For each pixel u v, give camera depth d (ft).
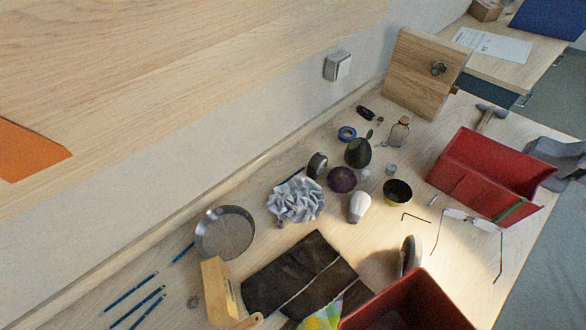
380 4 2.364
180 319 1.838
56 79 1.075
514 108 7.547
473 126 2.981
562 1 3.558
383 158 2.711
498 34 3.927
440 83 2.689
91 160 1.357
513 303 4.461
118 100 1.280
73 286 1.837
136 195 1.808
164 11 1.199
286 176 2.591
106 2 1.045
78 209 1.571
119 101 1.286
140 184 1.778
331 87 2.783
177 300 1.913
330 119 3.090
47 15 0.959
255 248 2.146
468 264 2.035
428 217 2.289
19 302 1.673
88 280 1.894
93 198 1.596
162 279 2.006
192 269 2.049
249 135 2.292
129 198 1.781
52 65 1.043
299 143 2.861
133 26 1.150
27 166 1.119
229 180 2.389
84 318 1.858
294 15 1.742
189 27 1.316
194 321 1.828
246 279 1.916
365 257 2.084
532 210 1.938
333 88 2.823
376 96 3.345
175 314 1.857
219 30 1.436
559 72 8.580
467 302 1.872
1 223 1.339
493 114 3.100
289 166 2.667
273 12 1.613
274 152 2.650
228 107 1.936
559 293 4.557
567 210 5.522
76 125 1.218
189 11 1.273
